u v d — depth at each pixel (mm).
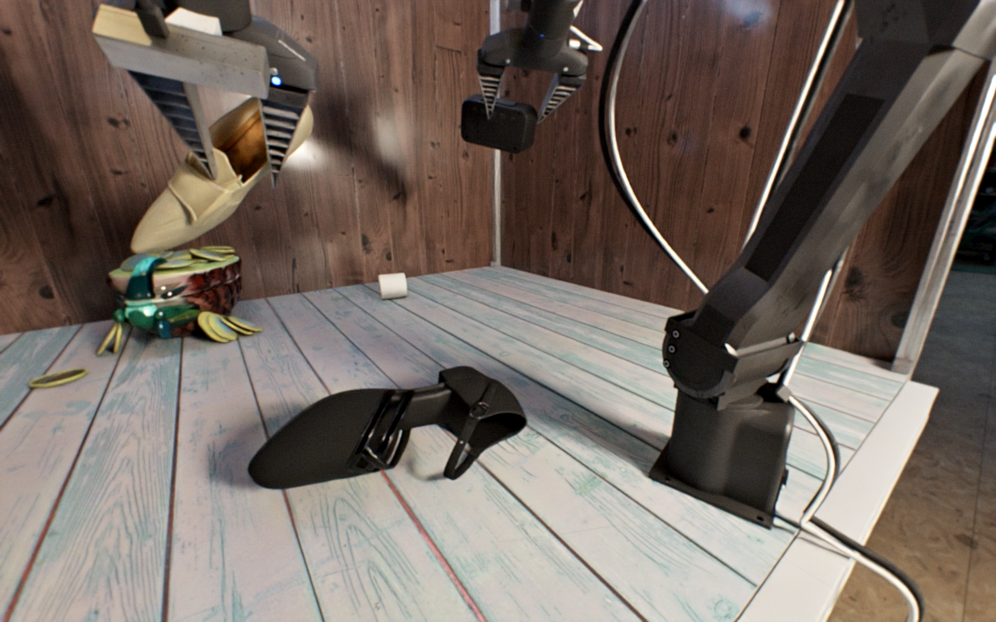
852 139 213
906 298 561
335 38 904
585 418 447
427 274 1192
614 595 253
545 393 502
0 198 667
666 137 795
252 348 645
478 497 333
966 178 489
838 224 233
